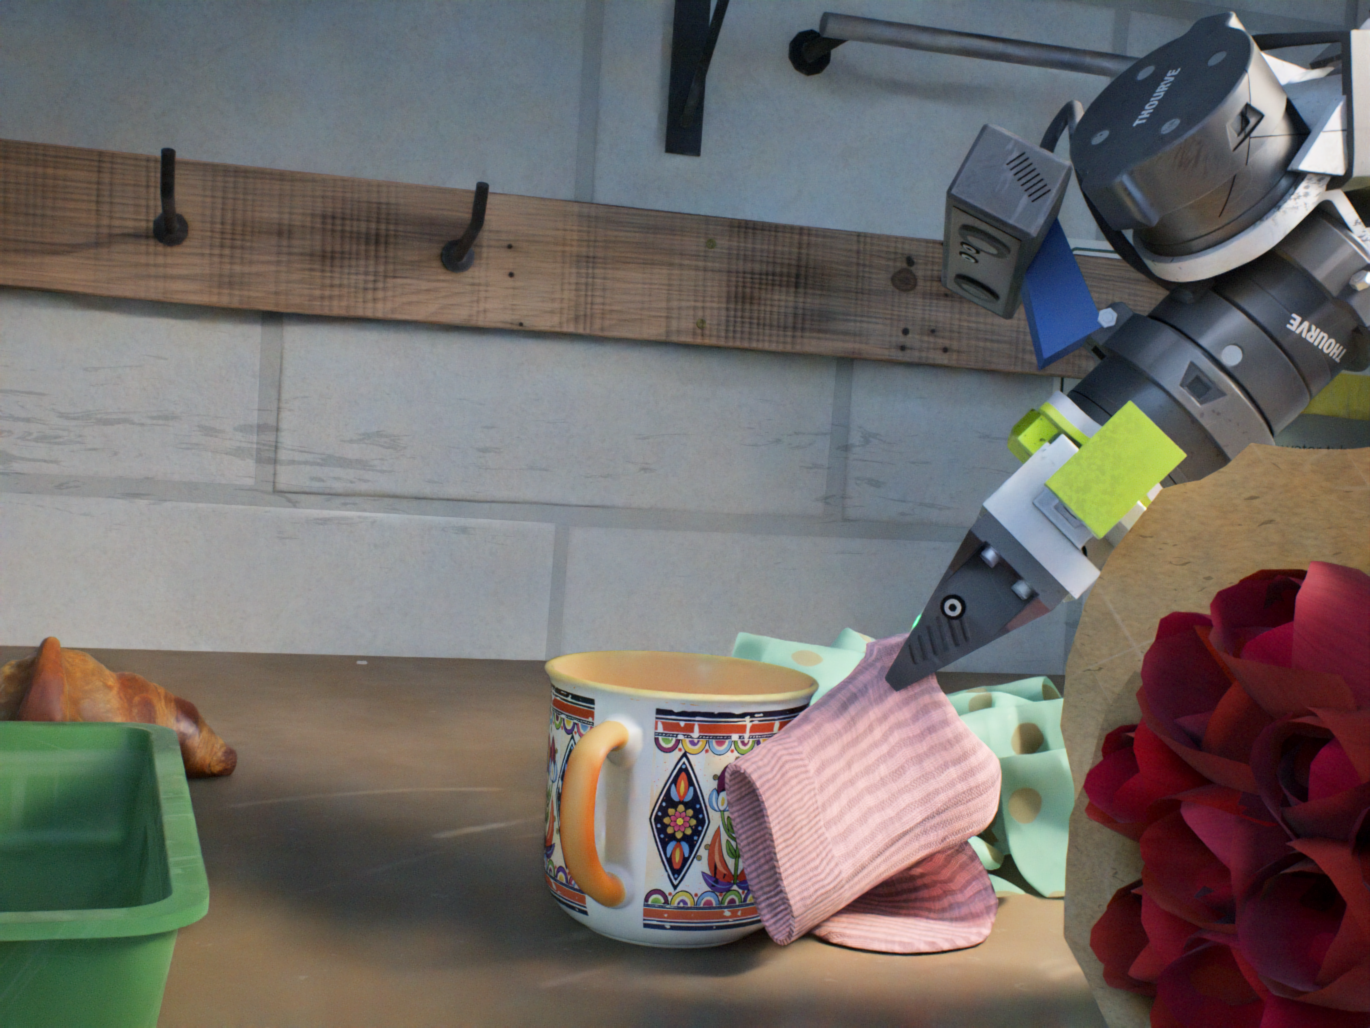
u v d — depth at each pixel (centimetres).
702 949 52.0
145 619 104.2
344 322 106.4
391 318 105.3
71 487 102.7
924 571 118.8
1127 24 120.5
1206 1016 40.9
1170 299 52.3
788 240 112.1
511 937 51.9
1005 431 119.7
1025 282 53.4
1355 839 36.9
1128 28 120.6
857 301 113.7
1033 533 49.6
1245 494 43.4
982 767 52.8
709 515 114.2
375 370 107.2
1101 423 51.0
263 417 105.6
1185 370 50.0
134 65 102.0
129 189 100.3
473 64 107.7
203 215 101.6
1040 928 56.9
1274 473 42.6
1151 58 51.0
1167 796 40.3
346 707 89.0
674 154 111.7
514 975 48.4
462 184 108.0
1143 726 42.7
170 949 39.1
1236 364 50.2
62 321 101.9
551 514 111.2
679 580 113.8
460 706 91.7
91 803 57.7
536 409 110.2
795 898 49.4
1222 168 47.1
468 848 62.1
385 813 66.5
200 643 105.3
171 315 103.6
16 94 100.2
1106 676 47.8
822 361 115.6
